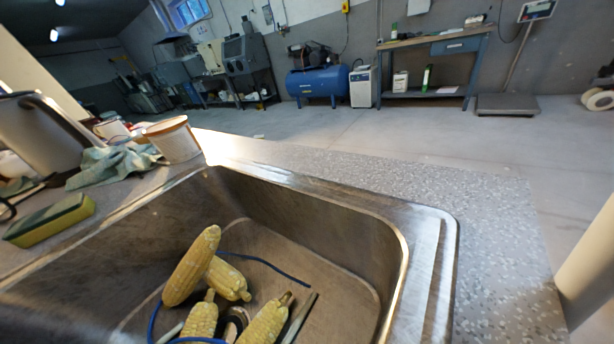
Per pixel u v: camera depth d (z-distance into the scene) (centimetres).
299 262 37.0
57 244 29.0
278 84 437.7
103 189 42.9
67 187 45.1
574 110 184.7
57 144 46.9
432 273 15.7
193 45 492.8
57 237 31.2
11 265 27.8
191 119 505.2
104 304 32.1
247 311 31.7
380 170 28.5
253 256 39.6
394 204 22.3
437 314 13.4
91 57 720.8
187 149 45.6
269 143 45.2
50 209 33.0
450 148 175.2
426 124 221.8
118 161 46.8
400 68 285.4
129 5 491.6
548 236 98.1
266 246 41.6
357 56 308.3
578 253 11.7
